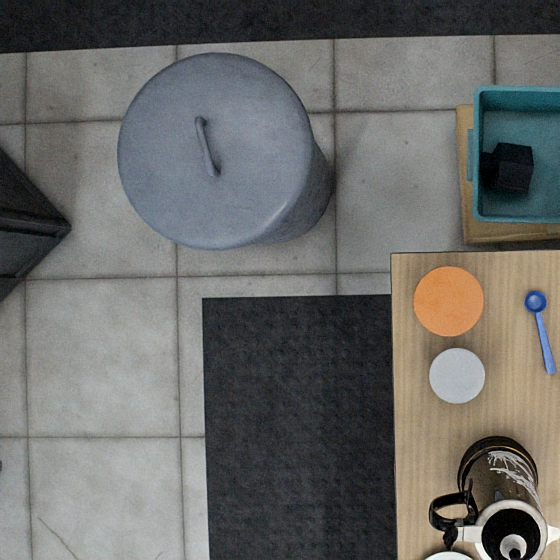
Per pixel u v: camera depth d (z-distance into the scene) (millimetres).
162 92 1552
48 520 2092
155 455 2096
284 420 2095
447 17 2122
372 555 2087
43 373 2102
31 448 2097
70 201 2113
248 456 2092
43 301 2106
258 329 2101
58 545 2090
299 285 2107
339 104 2119
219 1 2123
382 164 2115
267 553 2087
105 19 2122
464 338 1206
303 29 2121
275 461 2093
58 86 2121
